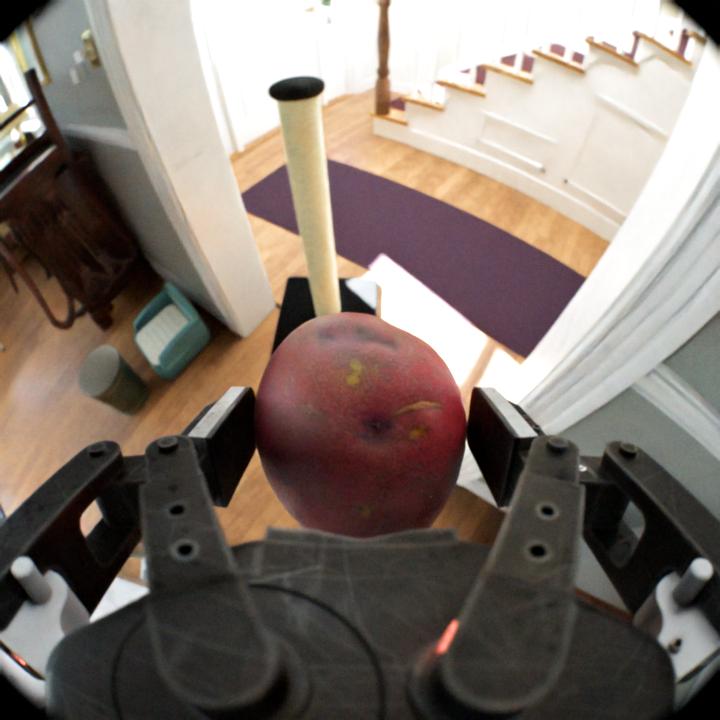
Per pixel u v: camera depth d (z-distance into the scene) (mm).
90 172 969
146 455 66
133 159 750
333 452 87
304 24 1737
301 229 996
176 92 567
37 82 464
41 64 514
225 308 1242
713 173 134
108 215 1102
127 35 362
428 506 98
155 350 1279
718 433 265
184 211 819
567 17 1233
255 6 1342
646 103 930
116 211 1190
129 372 1154
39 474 1100
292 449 90
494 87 1432
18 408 1250
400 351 101
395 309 1459
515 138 1623
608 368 357
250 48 1591
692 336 251
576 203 1677
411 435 91
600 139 1279
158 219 1000
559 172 1611
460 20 1177
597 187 1511
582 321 404
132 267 1434
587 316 388
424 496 95
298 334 108
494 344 1375
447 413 99
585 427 492
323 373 92
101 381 1183
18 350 1422
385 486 89
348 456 87
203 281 1132
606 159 1343
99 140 760
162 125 600
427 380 98
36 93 495
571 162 1501
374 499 89
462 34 1845
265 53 1712
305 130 690
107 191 1155
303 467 89
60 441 1183
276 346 1364
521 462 75
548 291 1497
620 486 58
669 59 638
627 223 353
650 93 871
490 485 91
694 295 216
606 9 658
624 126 1121
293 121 666
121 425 1230
